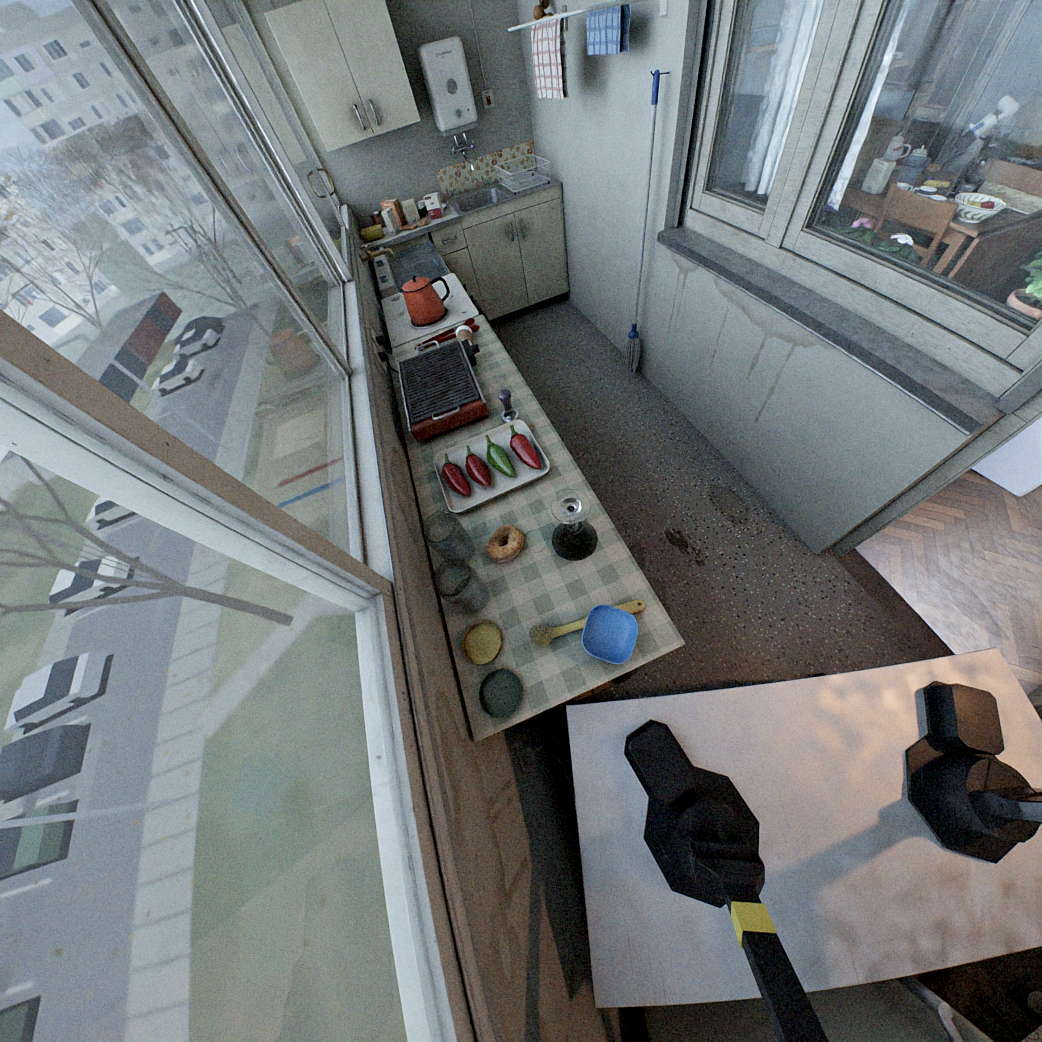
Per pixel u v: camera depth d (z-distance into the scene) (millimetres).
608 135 1645
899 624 1287
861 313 1024
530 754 893
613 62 1397
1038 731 558
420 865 367
